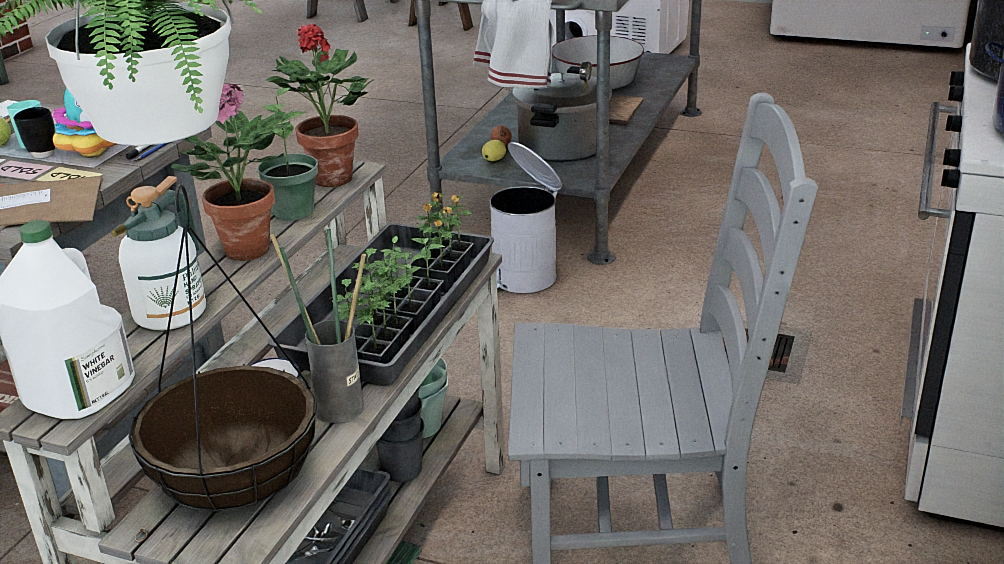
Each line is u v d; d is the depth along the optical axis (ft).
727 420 7.152
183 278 6.160
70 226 7.659
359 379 6.490
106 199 7.966
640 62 15.401
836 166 14.133
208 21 5.186
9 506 8.939
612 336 8.121
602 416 7.264
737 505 7.143
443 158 12.705
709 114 15.860
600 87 11.199
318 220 7.429
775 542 8.264
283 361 6.805
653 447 6.987
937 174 13.812
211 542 5.637
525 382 7.588
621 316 11.144
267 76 18.030
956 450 8.007
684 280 11.731
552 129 12.298
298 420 6.084
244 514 5.814
